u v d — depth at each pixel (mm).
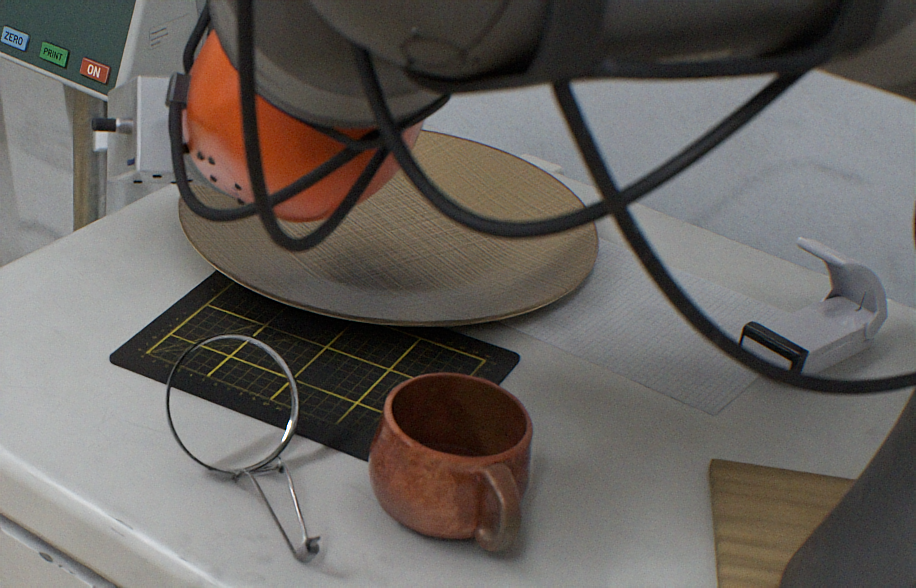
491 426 1048
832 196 1349
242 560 1000
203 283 1258
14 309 1224
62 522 1061
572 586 990
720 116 1386
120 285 1257
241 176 916
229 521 1030
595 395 1156
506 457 976
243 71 649
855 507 911
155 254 1297
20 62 1724
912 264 1327
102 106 1798
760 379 1180
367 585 985
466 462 969
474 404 1045
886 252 1338
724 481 1063
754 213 1402
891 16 599
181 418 1118
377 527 1030
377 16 542
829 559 919
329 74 721
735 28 570
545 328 1226
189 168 1045
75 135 1820
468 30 534
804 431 1129
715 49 582
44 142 1982
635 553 1017
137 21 1625
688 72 560
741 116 597
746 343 1180
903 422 883
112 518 1033
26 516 1086
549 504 1054
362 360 1178
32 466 1072
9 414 1115
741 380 1177
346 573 993
